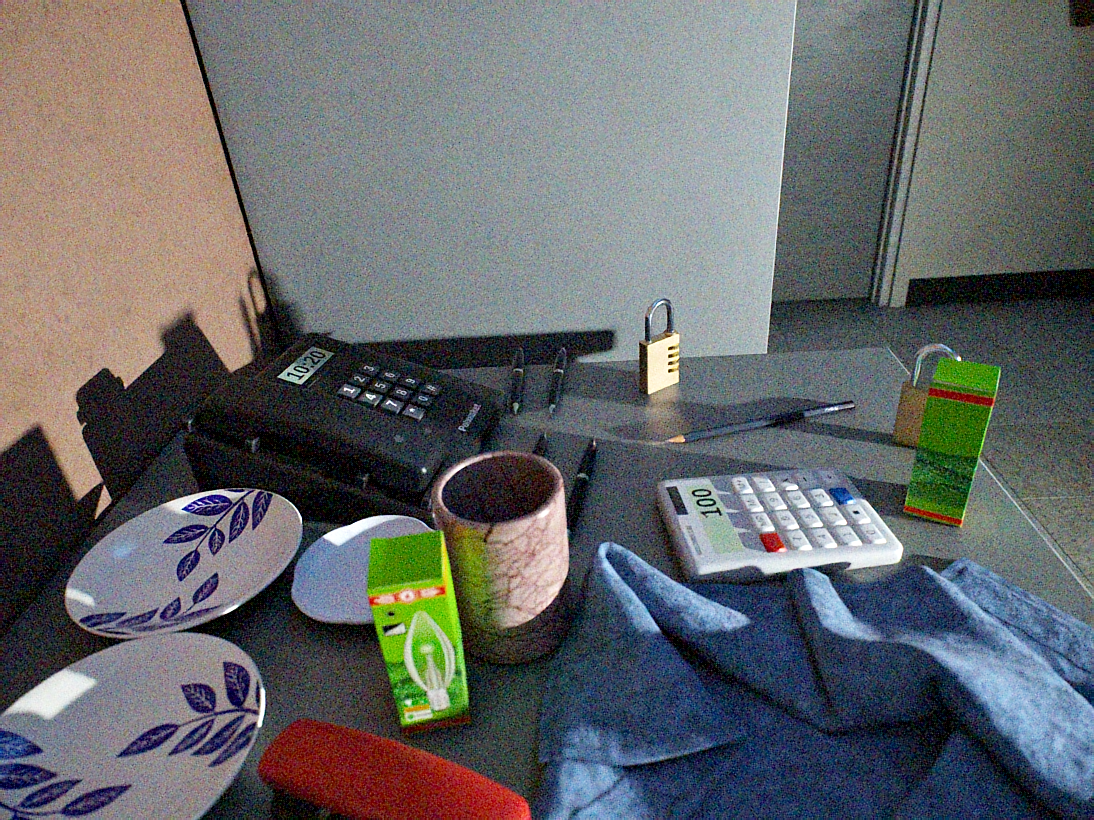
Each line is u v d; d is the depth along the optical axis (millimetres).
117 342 646
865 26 2223
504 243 893
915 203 2404
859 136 2379
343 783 332
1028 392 2049
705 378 736
